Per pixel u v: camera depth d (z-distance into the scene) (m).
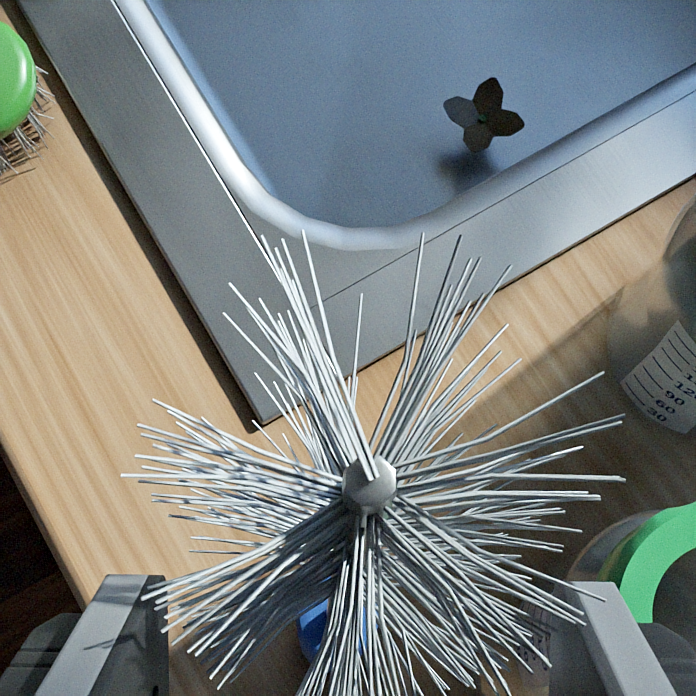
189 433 0.168
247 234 0.458
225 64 0.661
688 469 0.442
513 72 0.665
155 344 0.450
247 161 0.644
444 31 0.671
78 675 0.121
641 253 0.464
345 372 0.444
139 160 0.465
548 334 0.454
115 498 0.434
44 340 0.449
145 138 0.467
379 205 0.642
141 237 0.461
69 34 0.478
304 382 0.153
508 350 0.452
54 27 0.479
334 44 0.667
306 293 0.452
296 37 0.667
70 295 0.454
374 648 0.128
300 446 0.441
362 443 0.128
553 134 0.655
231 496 0.171
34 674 0.131
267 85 0.659
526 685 0.410
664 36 0.673
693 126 0.474
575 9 0.676
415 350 0.451
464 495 0.142
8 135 0.470
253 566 0.143
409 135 0.653
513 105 0.659
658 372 0.410
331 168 0.647
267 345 0.446
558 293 0.459
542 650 0.379
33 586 1.307
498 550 0.433
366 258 0.456
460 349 0.452
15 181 0.465
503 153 0.651
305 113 0.655
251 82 0.659
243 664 0.420
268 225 0.459
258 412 0.440
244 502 0.161
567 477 0.126
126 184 0.462
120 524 0.432
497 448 0.442
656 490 0.440
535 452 0.442
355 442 0.128
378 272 0.455
